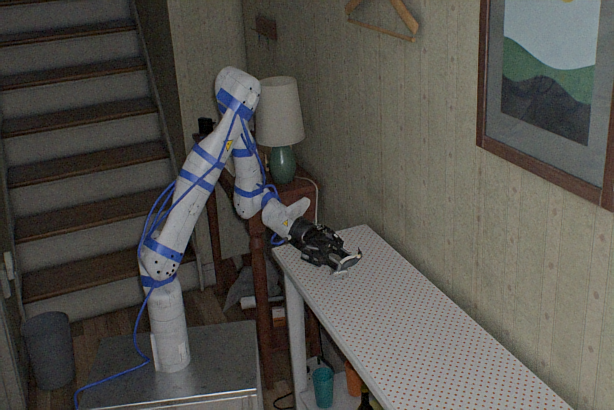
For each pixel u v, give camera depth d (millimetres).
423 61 1734
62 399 2852
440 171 1749
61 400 2846
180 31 3184
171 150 3790
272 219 1767
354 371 2167
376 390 1472
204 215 3512
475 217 1630
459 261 1737
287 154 2574
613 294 1237
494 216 1553
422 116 1788
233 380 1673
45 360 2852
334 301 1806
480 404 1404
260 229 2560
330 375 2187
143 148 3922
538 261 1428
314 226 1744
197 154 1602
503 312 1587
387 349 1598
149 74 4063
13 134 3694
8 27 4222
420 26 1718
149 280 1653
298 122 2515
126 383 1691
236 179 1784
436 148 1748
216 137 1597
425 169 1823
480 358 1543
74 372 2988
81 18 4376
